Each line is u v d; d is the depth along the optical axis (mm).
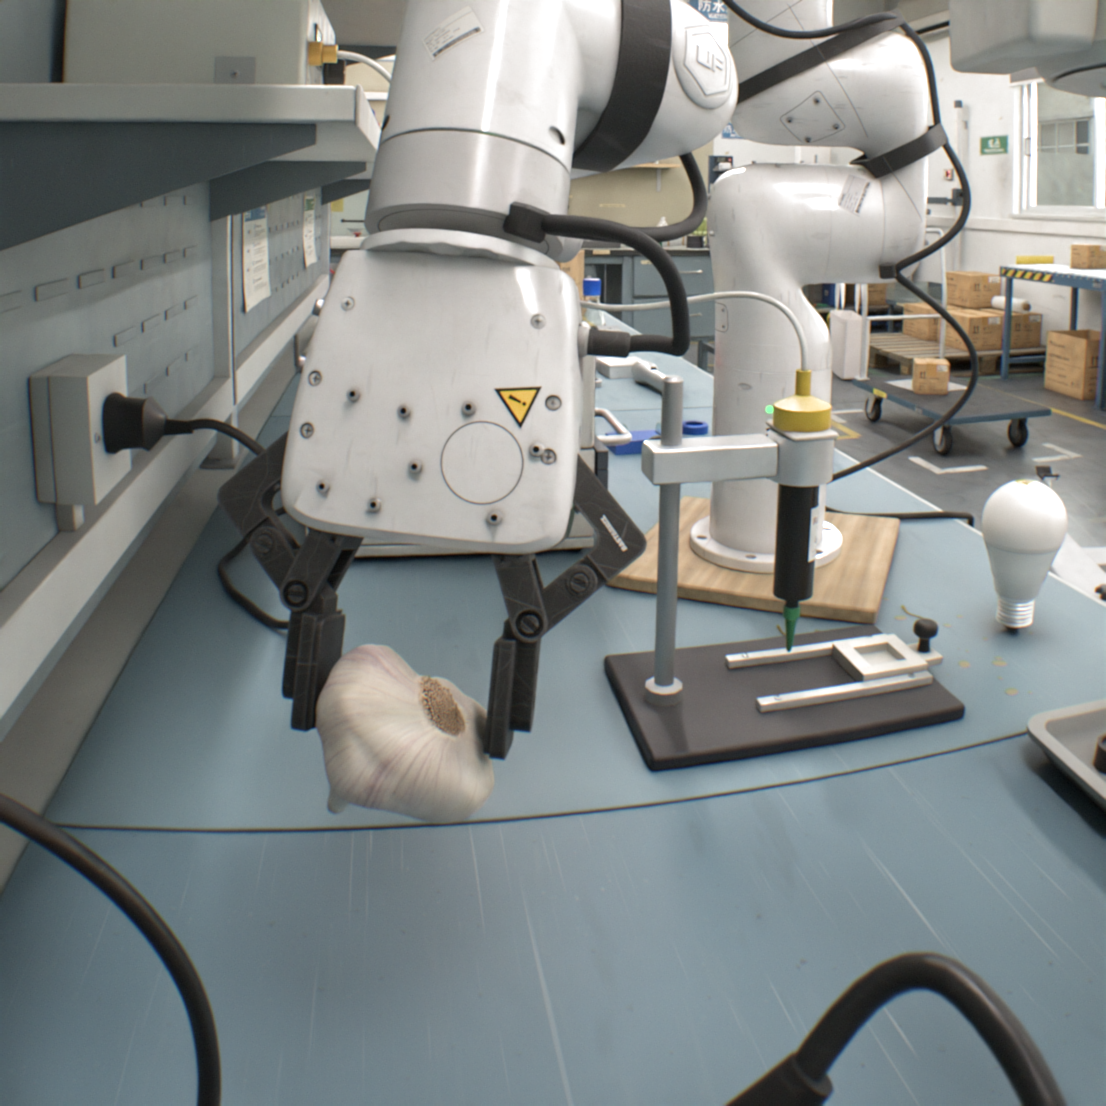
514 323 315
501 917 333
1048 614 615
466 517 296
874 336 6320
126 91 415
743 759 456
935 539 781
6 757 405
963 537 783
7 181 413
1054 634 583
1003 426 4272
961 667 547
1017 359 5430
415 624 614
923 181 695
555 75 347
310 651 286
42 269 491
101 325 598
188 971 184
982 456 3764
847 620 622
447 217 327
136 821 370
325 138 568
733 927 328
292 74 522
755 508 703
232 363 991
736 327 711
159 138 429
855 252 698
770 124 706
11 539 429
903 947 310
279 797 405
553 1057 260
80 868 177
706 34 405
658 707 495
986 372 5569
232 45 514
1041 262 5551
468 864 367
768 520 700
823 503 725
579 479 315
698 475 495
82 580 481
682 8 406
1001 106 6487
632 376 1537
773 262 696
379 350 311
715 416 737
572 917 335
